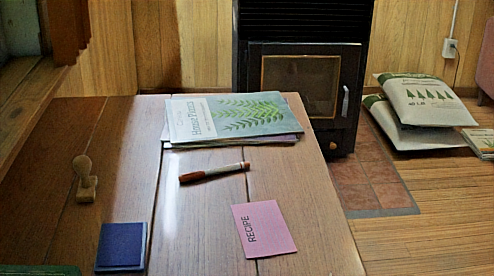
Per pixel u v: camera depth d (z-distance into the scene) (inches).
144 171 33.55
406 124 92.60
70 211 29.26
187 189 31.86
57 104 42.58
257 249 26.87
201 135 37.07
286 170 34.19
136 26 100.59
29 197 30.26
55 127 38.77
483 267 64.00
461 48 109.77
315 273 25.40
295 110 42.57
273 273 25.36
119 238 26.70
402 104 90.39
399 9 103.60
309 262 26.15
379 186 81.18
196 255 26.41
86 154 35.24
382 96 103.69
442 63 111.48
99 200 30.42
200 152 36.00
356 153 90.54
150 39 102.43
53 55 41.65
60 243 26.61
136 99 43.77
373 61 109.78
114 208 29.77
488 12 105.32
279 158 35.56
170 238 27.56
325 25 74.85
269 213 29.75
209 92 109.78
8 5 42.24
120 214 29.28
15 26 43.42
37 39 44.40
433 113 87.64
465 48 109.85
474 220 73.60
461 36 108.13
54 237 27.04
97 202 30.22
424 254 66.89
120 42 86.84
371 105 102.24
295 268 25.72
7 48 44.47
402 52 109.18
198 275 25.06
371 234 70.89
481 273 62.94
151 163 34.48
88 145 36.68
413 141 89.09
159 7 98.96
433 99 91.32
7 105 35.30
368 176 83.81
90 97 43.99
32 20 43.34
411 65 111.11
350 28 76.03
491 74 101.75
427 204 77.50
